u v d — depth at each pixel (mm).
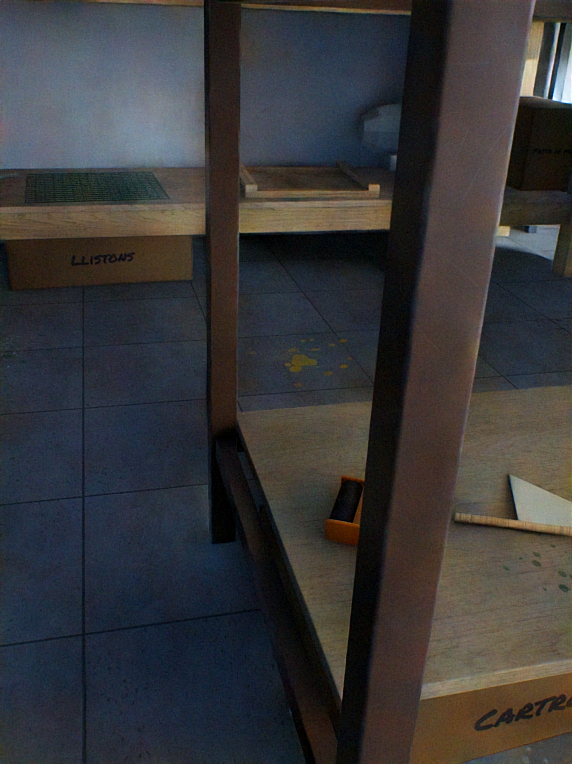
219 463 990
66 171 2281
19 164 2341
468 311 325
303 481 895
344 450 963
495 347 1794
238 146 850
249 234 2607
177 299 2011
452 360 334
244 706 838
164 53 2300
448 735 751
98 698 840
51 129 2319
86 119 2330
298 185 2217
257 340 1779
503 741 788
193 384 1557
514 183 2291
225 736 802
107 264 2072
